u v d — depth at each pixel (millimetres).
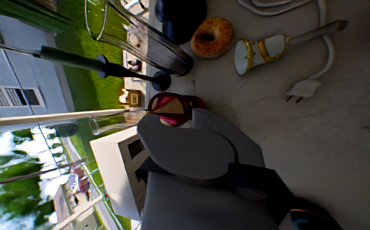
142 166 53
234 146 52
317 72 147
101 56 169
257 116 201
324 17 130
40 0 651
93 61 163
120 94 1590
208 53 204
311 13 138
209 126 74
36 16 694
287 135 182
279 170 201
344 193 159
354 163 147
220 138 59
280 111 180
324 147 160
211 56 211
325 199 173
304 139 171
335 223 148
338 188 162
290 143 182
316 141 163
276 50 135
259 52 139
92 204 1957
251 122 209
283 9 148
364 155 140
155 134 68
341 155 152
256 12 165
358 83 130
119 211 942
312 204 172
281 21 155
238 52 178
